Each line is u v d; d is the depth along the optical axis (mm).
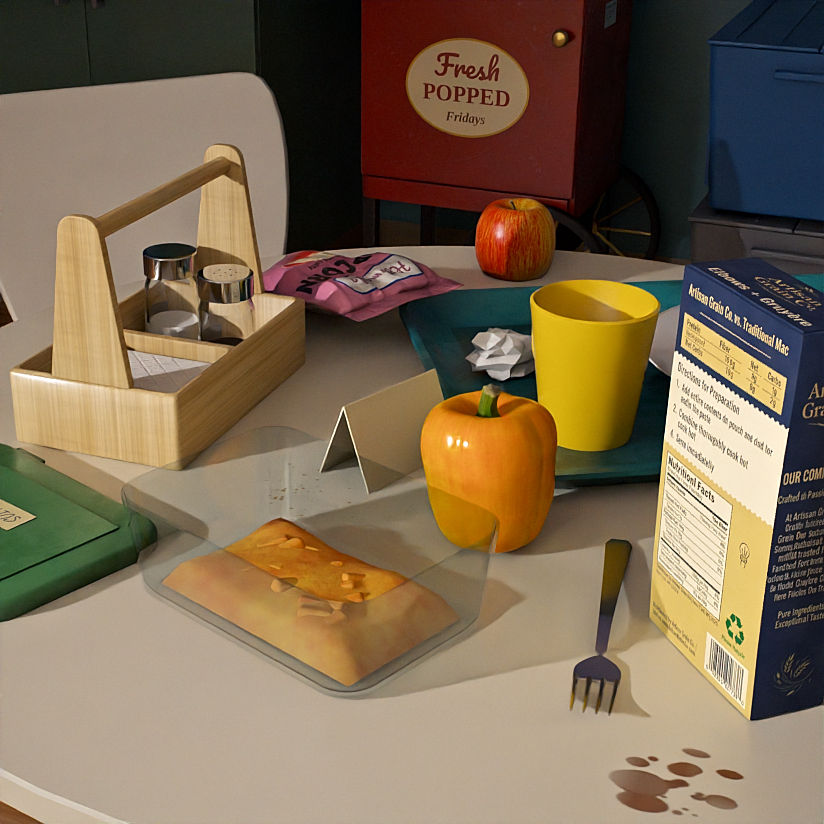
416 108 3054
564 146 2965
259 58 3041
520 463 837
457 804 671
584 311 1040
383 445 965
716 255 2702
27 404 998
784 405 666
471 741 715
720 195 2670
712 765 701
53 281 1726
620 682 762
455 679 762
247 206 1113
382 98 3075
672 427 762
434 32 2977
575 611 825
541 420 853
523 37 2911
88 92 1721
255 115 1826
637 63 3332
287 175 1859
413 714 734
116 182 1752
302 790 679
